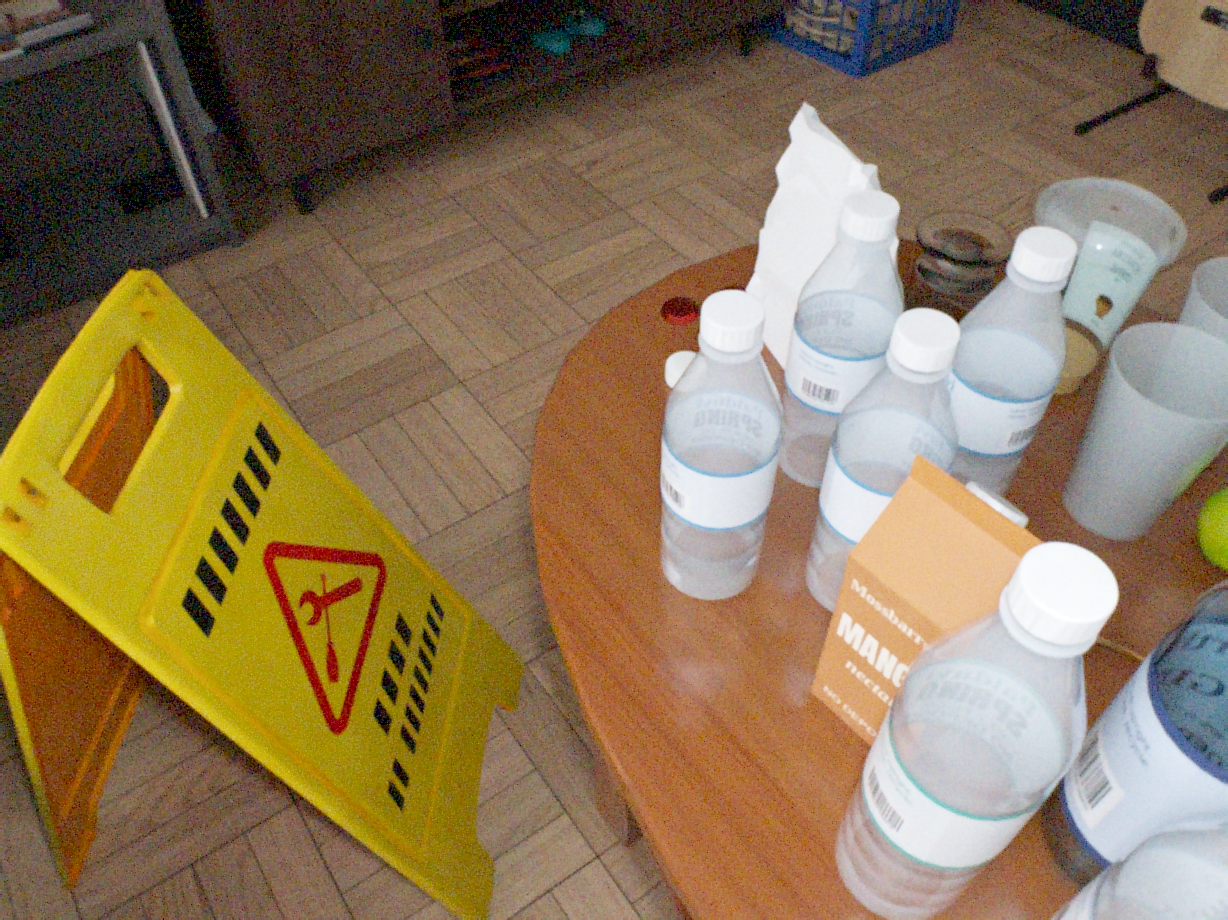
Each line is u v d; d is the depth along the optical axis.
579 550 0.613
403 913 0.896
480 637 0.990
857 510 0.500
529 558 1.177
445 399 1.371
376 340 1.462
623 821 0.881
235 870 0.925
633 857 0.929
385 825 0.770
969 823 0.353
